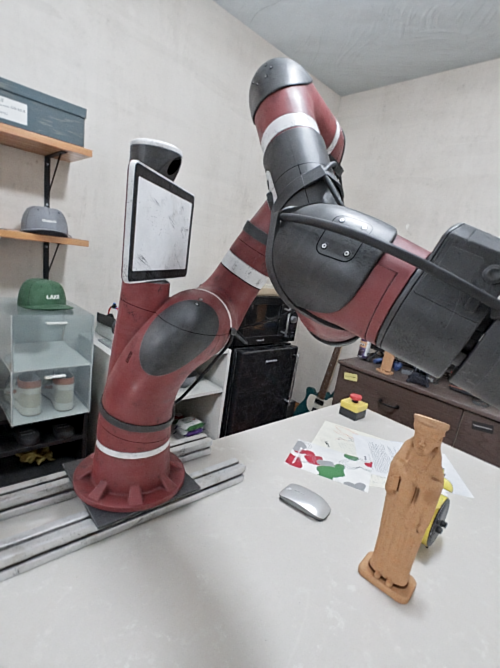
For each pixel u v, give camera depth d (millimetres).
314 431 1113
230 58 1914
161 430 644
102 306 1808
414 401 1843
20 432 1475
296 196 460
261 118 531
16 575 523
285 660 463
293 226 290
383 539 593
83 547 585
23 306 1340
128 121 1658
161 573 560
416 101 2196
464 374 241
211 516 695
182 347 567
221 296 690
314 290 280
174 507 695
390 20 1726
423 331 243
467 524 782
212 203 2081
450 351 237
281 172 480
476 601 592
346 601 558
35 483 658
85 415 1553
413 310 244
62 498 675
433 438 524
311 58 2141
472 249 232
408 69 2108
